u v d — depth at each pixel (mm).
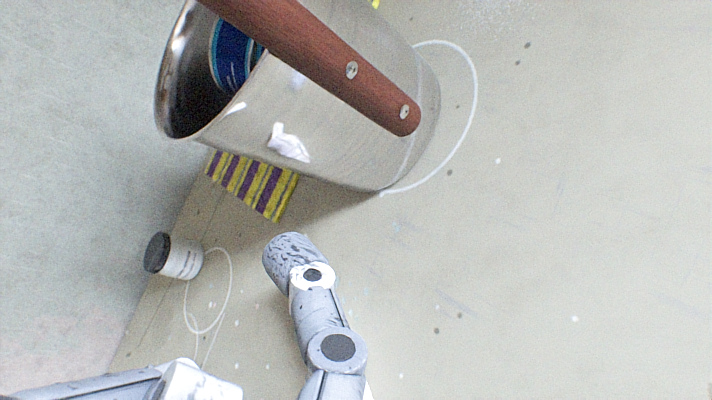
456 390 375
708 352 277
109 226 775
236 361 577
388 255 464
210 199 744
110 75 715
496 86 436
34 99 670
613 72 366
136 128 756
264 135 373
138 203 791
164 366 134
